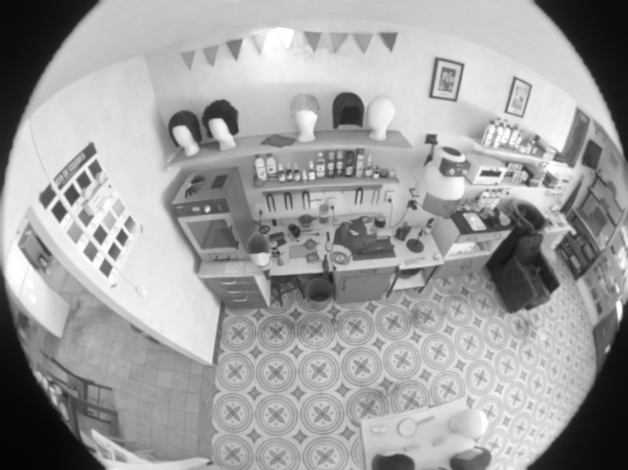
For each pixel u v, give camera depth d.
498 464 0.852
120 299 0.873
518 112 1.303
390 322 2.139
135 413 1.359
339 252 1.786
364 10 0.650
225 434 1.399
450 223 1.956
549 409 1.042
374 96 1.319
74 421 0.567
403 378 1.739
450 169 1.267
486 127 1.309
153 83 1.077
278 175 1.694
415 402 1.569
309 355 1.947
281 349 1.989
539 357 1.564
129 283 0.963
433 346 1.919
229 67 1.112
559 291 2.073
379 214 2.080
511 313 1.940
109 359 1.707
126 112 0.901
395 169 1.618
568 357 1.388
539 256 1.906
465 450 0.676
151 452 1.096
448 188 1.348
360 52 1.105
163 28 0.449
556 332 1.692
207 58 1.045
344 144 1.321
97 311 2.111
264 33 0.979
